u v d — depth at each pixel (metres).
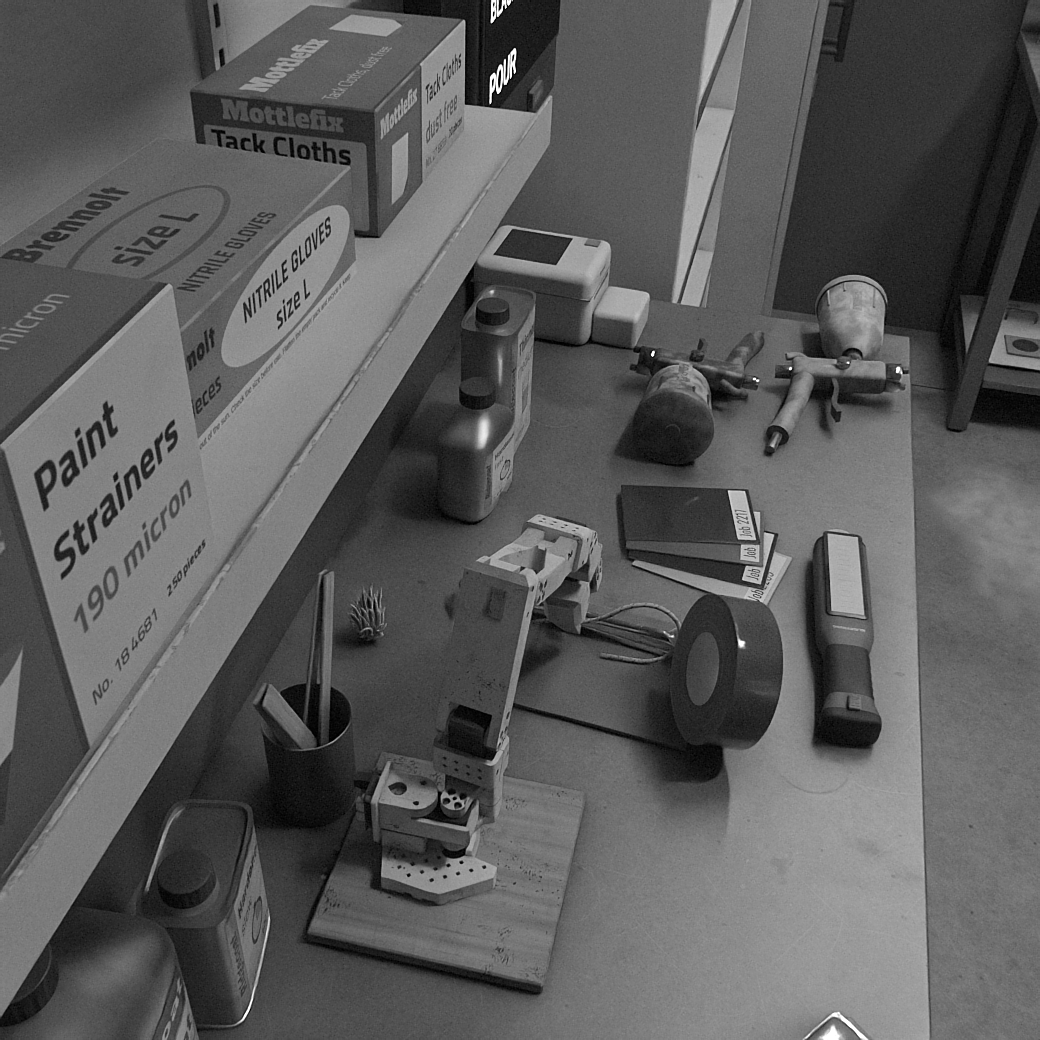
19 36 0.662
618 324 1.623
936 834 2.138
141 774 0.428
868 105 3.270
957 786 2.227
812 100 3.298
